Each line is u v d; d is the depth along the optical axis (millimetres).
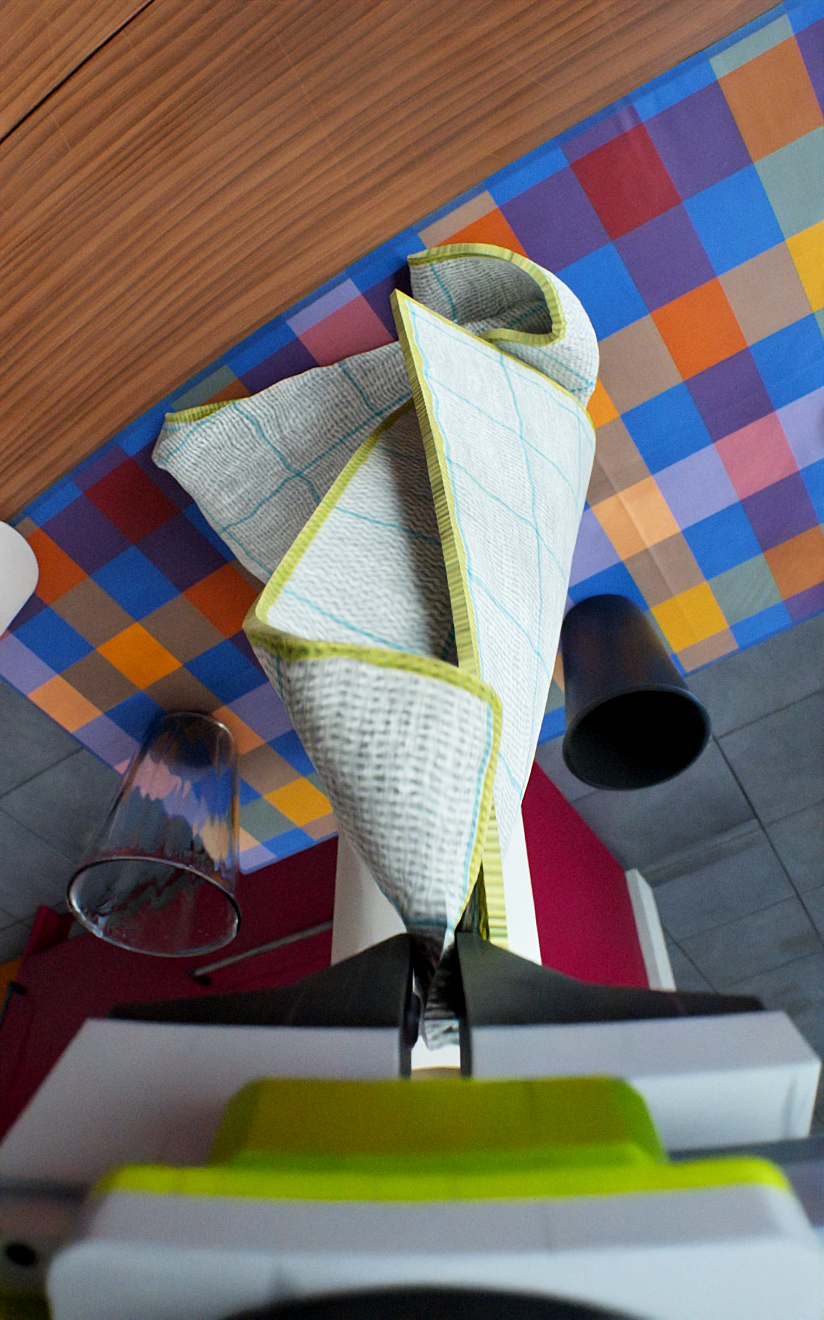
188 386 357
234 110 285
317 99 284
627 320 341
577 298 335
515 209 311
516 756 212
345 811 156
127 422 368
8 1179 66
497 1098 62
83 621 439
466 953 135
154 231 314
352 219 314
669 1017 97
